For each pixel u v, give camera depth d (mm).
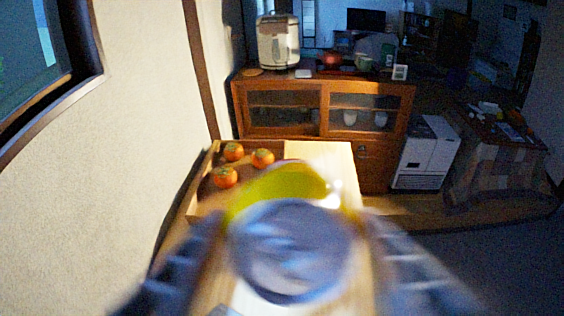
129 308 57
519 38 2466
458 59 3489
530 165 1173
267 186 100
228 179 690
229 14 1028
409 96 954
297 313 432
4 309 117
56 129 266
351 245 87
